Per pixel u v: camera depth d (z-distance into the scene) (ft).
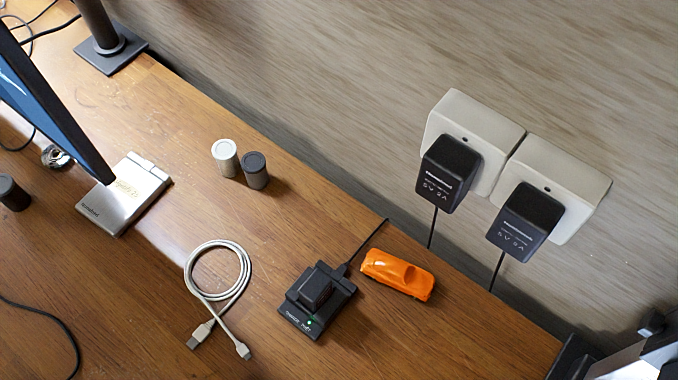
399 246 2.398
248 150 2.643
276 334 2.215
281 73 2.365
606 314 2.061
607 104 1.363
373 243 2.405
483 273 2.485
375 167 2.426
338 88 2.146
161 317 2.251
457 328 2.224
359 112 2.174
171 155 2.631
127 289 2.309
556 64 1.376
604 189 1.521
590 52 1.287
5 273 2.346
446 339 2.202
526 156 1.569
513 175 1.617
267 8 2.064
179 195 2.525
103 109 2.765
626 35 1.197
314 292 2.075
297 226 2.447
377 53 1.823
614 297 1.947
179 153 2.636
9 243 2.413
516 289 2.388
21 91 1.647
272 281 2.323
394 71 1.833
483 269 2.456
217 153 2.432
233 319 2.245
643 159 1.414
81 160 1.923
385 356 2.171
